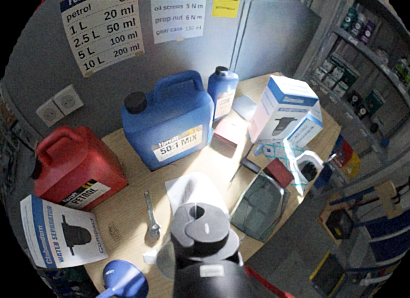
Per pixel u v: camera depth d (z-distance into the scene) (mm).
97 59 273
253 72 832
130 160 421
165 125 279
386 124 623
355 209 921
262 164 479
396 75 272
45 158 146
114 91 394
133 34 293
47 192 140
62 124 305
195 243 97
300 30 710
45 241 72
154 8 264
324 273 772
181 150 394
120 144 447
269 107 381
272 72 975
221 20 419
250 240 333
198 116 315
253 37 579
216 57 570
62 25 120
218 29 450
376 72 553
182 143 367
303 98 326
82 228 209
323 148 565
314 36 914
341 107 709
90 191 246
